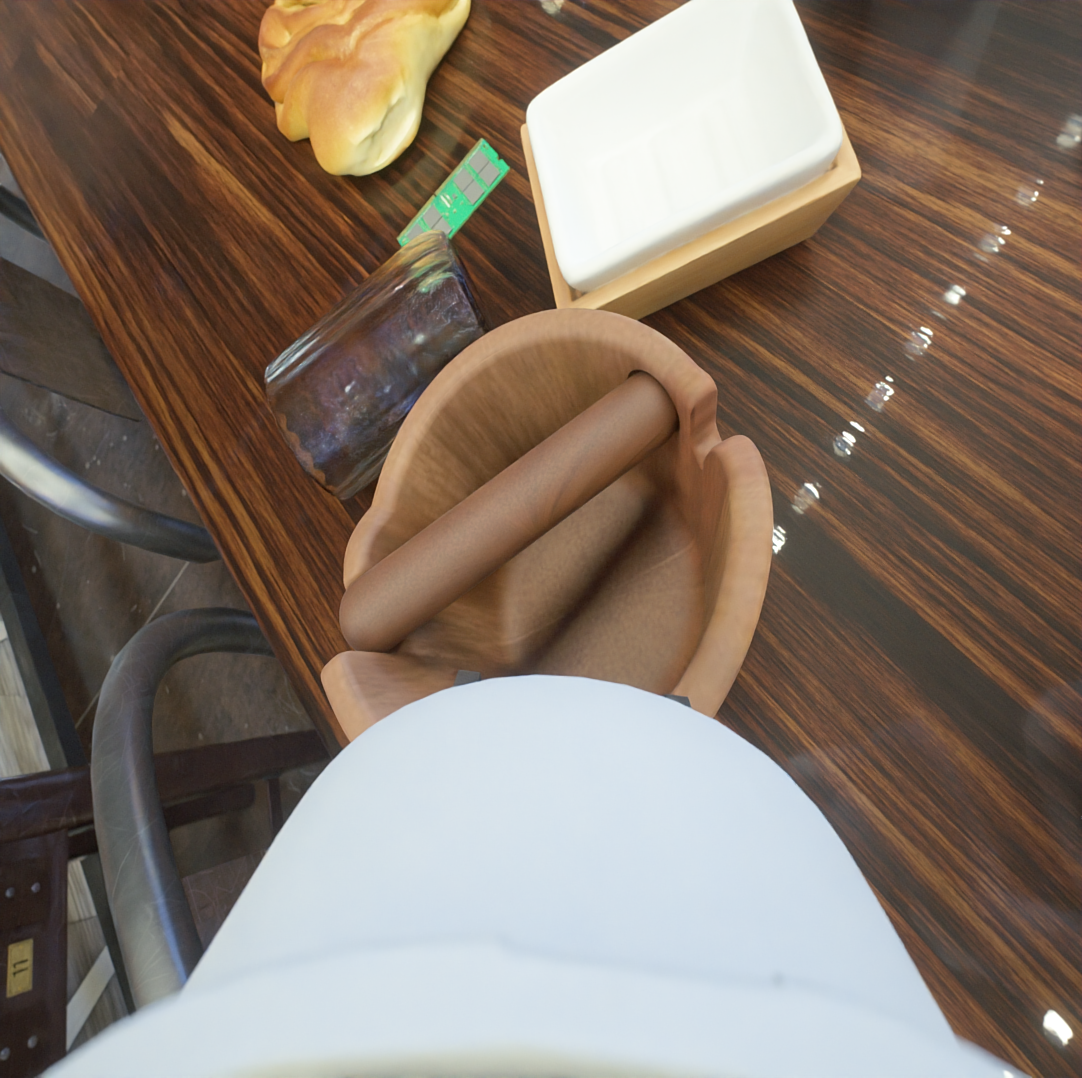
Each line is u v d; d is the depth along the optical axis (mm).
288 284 367
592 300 242
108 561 1761
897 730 204
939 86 246
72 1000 1203
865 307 238
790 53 222
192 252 411
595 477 168
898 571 214
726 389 252
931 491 216
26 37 584
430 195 339
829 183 216
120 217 454
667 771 54
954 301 226
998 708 195
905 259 236
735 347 254
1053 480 203
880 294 237
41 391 2084
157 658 316
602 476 168
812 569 225
